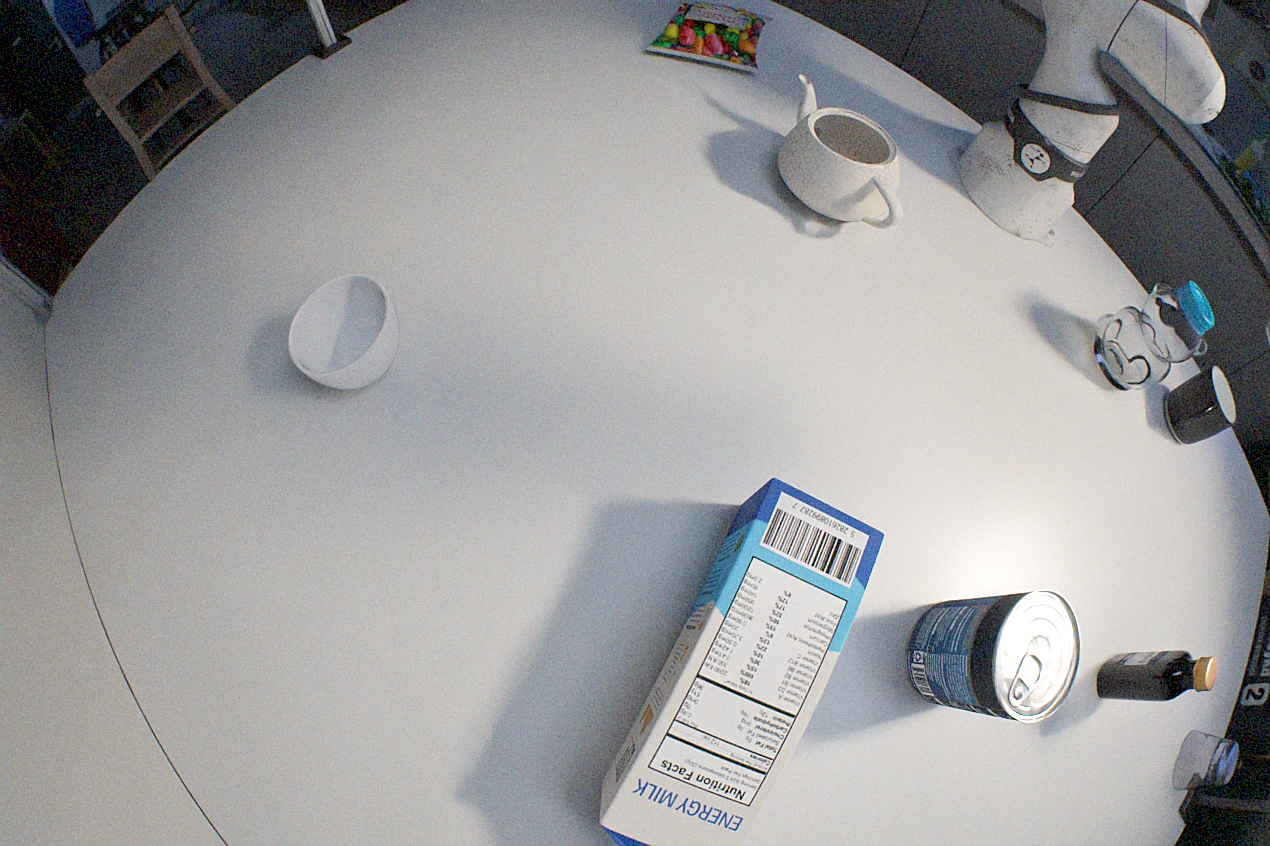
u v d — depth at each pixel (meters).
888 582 0.362
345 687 0.327
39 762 0.135
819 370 0.410
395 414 0.389
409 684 0.331
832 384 0.407
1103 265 0.488
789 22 0.600
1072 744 0.316
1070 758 0.312
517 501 0.372
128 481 0.361
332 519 0.363
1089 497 0.387
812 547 0.287
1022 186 0.423
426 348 0.406
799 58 0.560
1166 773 0.290
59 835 0.108
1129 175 0.734
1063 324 0.446
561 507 0.372
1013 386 0.417
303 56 1.729
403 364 0.401
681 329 0.416
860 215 0.425
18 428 0.296
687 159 0.477
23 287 0.352
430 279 0.426
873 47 1.070
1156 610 0.352
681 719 0.258
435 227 0.444
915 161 0.503
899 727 0.329
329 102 0.518
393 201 0.455
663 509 0.374
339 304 0.375
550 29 0.563
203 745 0.298
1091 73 0.257
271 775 0.299
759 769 0.250
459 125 0.491
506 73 0.524
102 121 1.847
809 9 1.095
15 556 0.225
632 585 0.358
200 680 0.315
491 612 0.349
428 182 0.462
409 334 0.409
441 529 0.365
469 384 0.397
